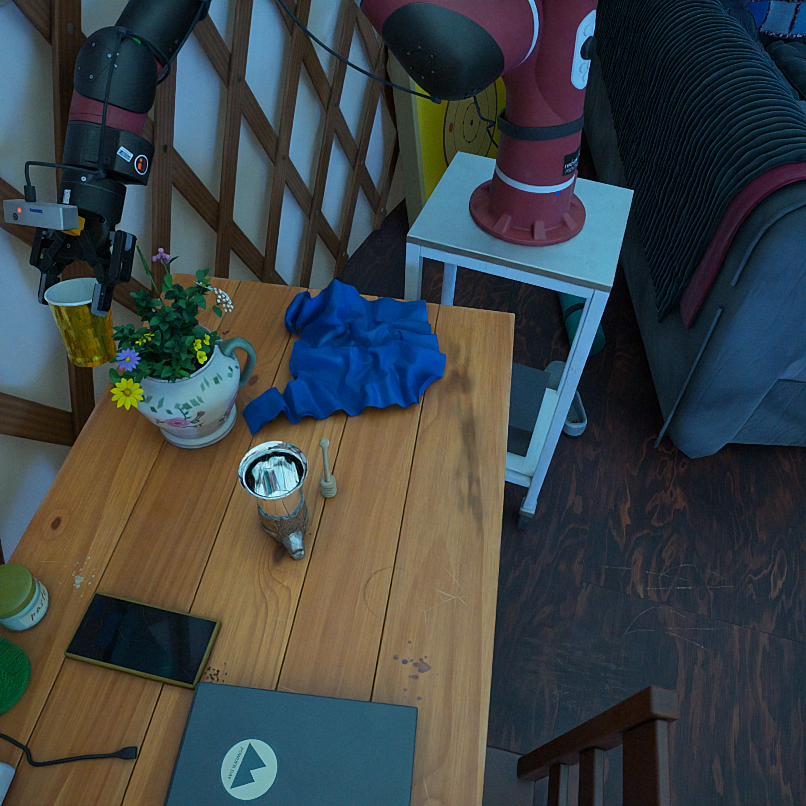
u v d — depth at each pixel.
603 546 1.637
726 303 1.346
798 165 1.191
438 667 0.691
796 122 1.262
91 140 0.737
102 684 0.667
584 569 1.595
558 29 0.886
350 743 0.617
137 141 0.745
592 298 1.069
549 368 1.962
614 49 2.123
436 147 2.237
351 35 1.749
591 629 1.499
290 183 1.724
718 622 1.515
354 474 0.844
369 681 0.679
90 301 0.769
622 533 1.661
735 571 1.600
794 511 1.715
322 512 0.808
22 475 0.960
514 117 1.004
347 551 0.774
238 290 1.065
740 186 1.250
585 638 1.485
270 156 1.582
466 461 0.862
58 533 0.776
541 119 0.979
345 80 1.882
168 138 1.145
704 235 1.375
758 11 2.644
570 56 0.910
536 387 1.544
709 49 1.510
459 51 0.804
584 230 1.131
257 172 1.593
